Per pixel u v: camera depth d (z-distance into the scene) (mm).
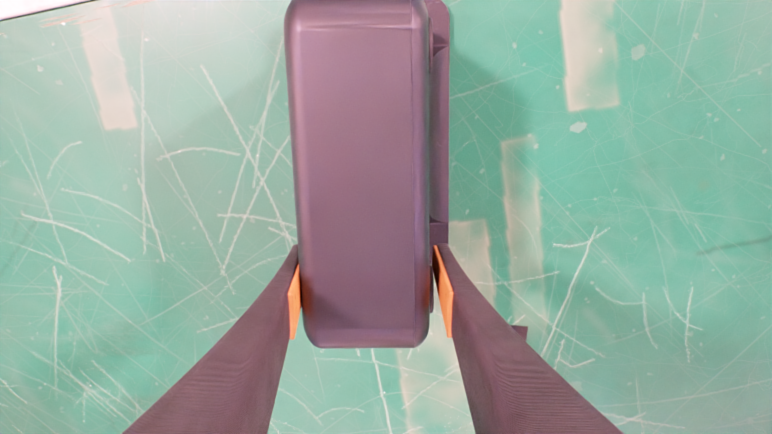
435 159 223
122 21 224
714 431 261
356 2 130
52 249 250
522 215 239
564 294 247
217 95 230
